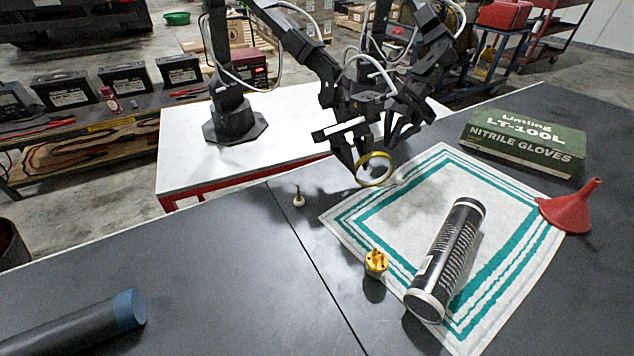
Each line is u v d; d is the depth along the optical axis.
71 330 0.338
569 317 0.387
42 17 4.775
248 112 0.813
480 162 0.653
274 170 0.741
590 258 0.457
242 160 0.738
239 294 0.418
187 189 0.669
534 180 0.606
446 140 0.730
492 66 2.770
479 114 0.708
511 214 0.529
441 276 0.376
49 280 0.439
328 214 0.534
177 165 0.724
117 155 2.091
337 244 0.484
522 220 0.517
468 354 0.352
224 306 0.404
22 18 3.647
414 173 0.622
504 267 0.444
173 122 0.899
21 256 1.335
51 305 0.408
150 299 0.413
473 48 2.644
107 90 1.842
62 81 1.919
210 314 0.396
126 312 0.355
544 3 3.114
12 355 0.318
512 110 0.853
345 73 1.071
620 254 0.462
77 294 0.421
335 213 0.535
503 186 0.589
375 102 0.431
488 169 0.633
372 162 0.662
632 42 3.920
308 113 0.934
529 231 0.498
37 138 1.780
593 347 0.358
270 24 0.529
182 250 0.479
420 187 0.589
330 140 0.538
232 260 0.462
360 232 0.501
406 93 0.523
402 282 0.427
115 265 0.458
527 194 0.569
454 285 0.379
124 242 0.493
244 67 2.369
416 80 0.535
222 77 0.732
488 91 3.090
